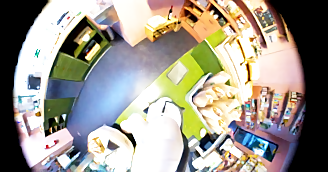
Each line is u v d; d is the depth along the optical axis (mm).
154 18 692
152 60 1168
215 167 645
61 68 348
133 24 629
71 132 1031
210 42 193
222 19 417
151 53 1148
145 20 676
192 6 598
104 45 847
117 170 239
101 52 929
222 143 669
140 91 1209
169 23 798
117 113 1199
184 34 1162
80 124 1081
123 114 332
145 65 1164
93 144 179
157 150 54
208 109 255
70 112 933
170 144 61
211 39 192
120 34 920
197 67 352
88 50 702
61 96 521
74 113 1022
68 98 737
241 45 112
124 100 1190
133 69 1146
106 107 1155
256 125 791
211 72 304
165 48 1165
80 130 1092
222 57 192
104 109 1153
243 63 141
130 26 631
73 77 657
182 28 1134
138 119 108
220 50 177
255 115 807
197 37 1123
